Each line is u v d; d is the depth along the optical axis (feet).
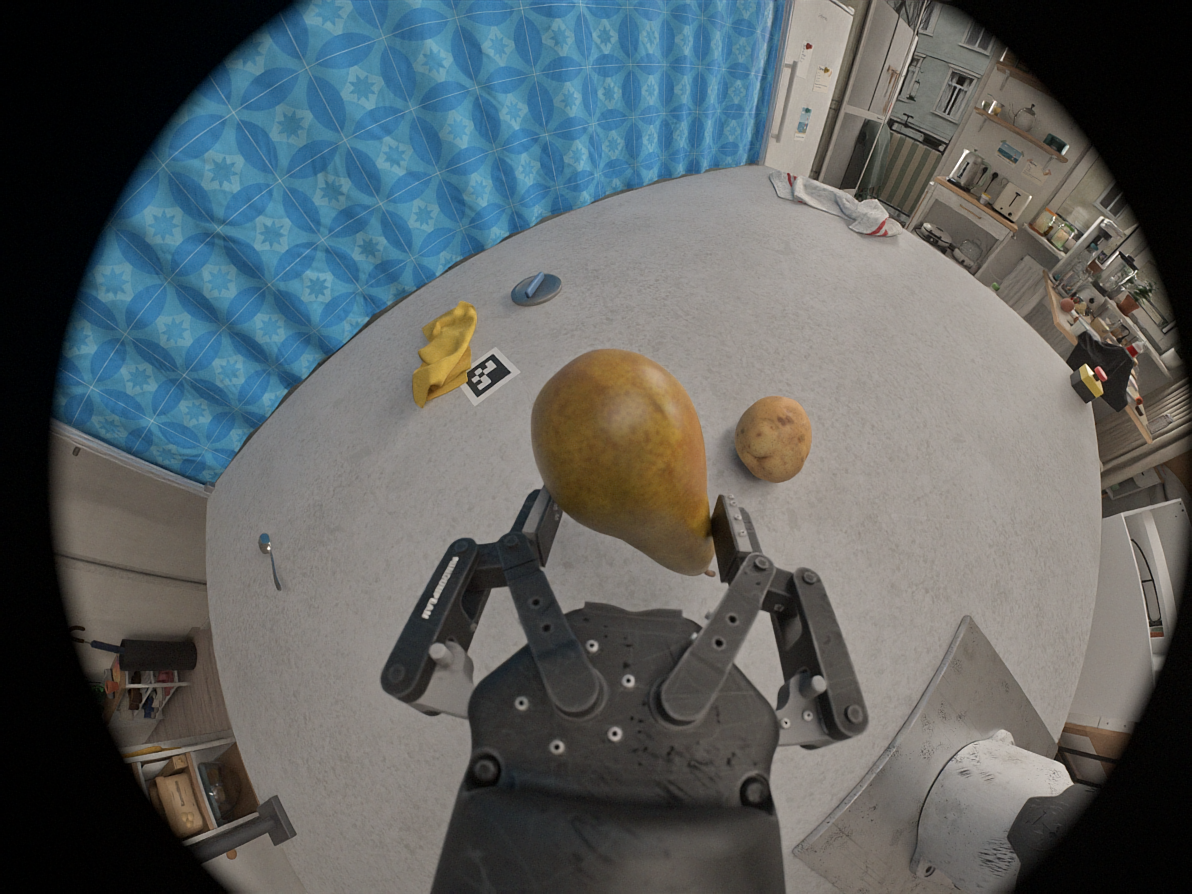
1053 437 0.887
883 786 0.486
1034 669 0.514
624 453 0.297
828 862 0.408
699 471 0.361
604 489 0.312
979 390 1.035
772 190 1.976
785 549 0.843
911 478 0.891
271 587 0.860
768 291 1.316
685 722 0.179
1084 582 0.570
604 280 1.397
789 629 0.319
